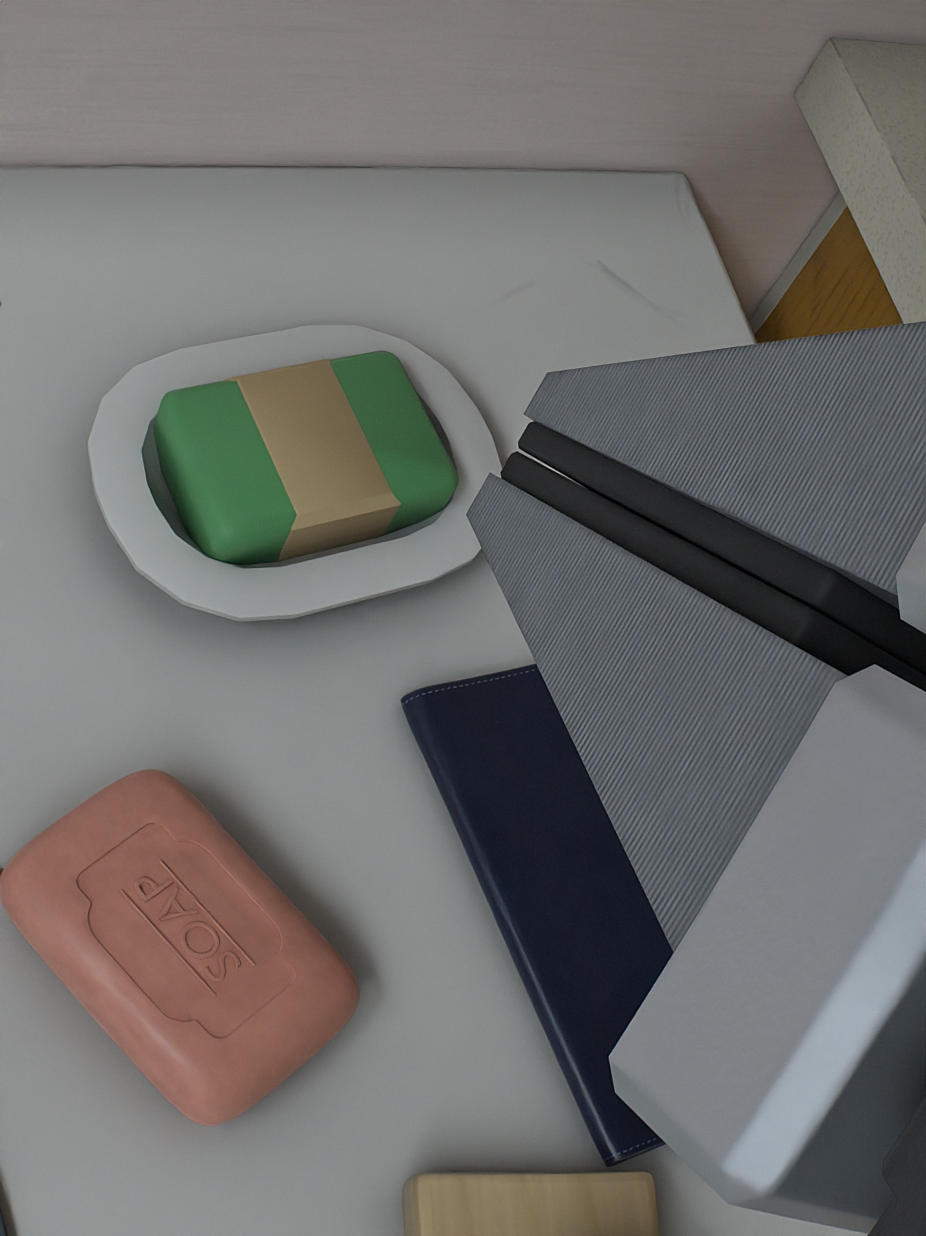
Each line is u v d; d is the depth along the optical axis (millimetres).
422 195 680
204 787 514
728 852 79
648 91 693
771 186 768
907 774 68
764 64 696
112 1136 444
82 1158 438
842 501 85
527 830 529
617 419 106
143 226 629
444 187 686
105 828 469
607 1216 453
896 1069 66
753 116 723
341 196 667
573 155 714
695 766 84
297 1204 449
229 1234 438
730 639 87
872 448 85
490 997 503
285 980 459
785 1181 65
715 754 84
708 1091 68
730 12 665
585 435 108
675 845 83
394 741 543
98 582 542
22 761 500
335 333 607
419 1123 473
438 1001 497
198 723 525
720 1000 70
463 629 574
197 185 648
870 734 71
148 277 616
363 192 671
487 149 697
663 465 99
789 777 73
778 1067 66
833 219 785
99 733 513
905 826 67
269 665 545
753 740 82
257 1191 448
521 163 710
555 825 534
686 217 720
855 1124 66
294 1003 455
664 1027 72
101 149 638
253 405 561
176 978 450
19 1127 437
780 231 799
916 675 92
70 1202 430
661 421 102
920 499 81
